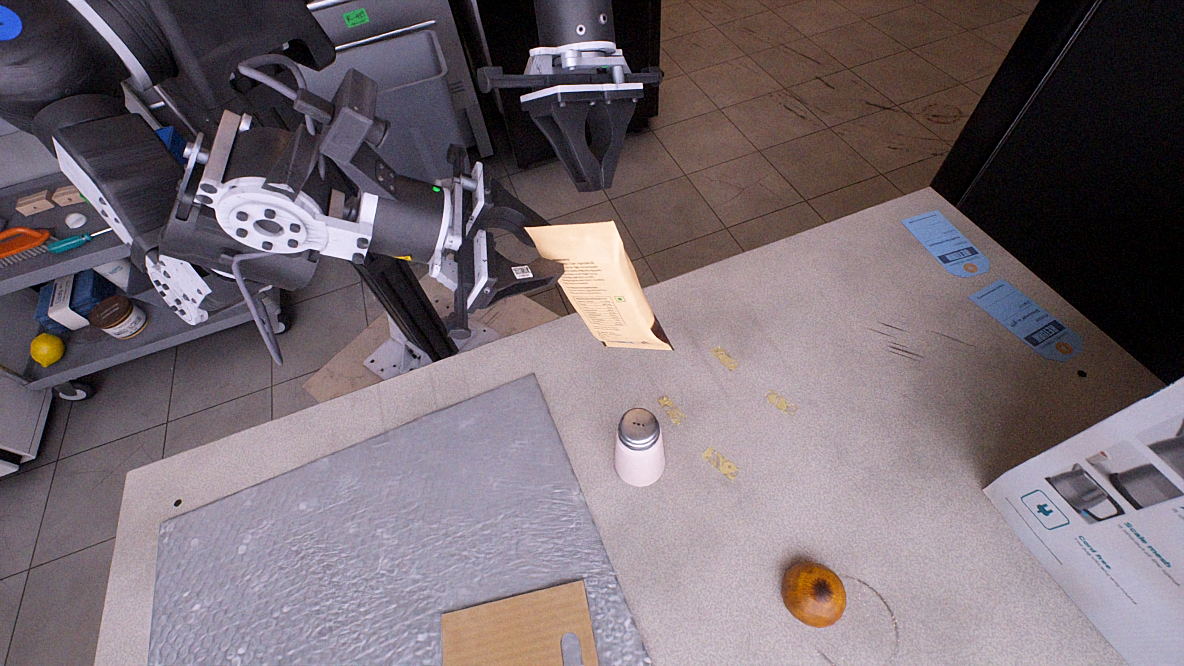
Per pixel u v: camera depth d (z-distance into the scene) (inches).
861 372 23.58
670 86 92.92
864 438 21.85
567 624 18.75
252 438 24.63
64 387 62.44
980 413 21.98
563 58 13.72
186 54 17.89
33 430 61.10
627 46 72.72
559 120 14.05
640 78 16.29
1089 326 23.80
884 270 26.70
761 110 86.41
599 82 14.91
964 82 85.51
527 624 18.85
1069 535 17.03
